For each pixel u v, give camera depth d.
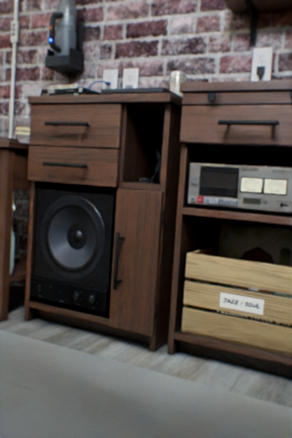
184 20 1.870
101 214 1.565
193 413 0.584
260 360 1.402
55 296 1.646
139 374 0.691
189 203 1.448
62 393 0.612
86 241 1.632
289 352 1.327
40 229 1.680
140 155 1.622
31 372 0.670
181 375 1.324
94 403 0.591
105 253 1.564
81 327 1.670
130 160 1.559
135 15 1.964
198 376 1.326
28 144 1.712
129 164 1.555
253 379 1.334
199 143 1.411
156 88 1.454
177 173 1.535
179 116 1.509
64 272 1.638
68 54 2.009
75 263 1.627
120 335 1.601
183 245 1.476
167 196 1.477
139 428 0.539
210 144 1.400
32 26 2.201
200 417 0.575
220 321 1.414
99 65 2.048
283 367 1.373
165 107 1.445
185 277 1.518
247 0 1.635
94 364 0.716
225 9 1.799
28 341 0.794
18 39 2.241
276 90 1.290
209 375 1.339
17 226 2.281
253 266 1.364
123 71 1.997
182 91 1.401
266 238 1.605
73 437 0.510
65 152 1.591
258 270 1.358
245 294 1.378
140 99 1.451
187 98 1.402
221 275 1.408
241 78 1.776
